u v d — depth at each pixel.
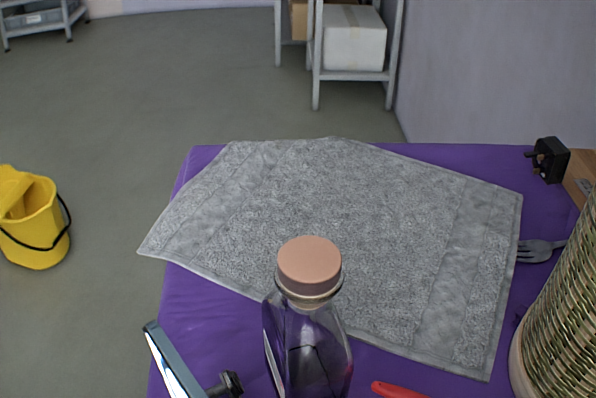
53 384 1.230
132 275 1.589
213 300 0.432
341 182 0.563
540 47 1.012
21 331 1.363
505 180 0.583
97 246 1.688
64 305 1.466
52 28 3.263
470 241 0.485
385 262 0.467
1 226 1.433
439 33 1.725
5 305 1.437
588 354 0.270
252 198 0.537
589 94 0.833
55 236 1.558
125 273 1.594
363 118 2.424
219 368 0.377
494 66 1.282
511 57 1.171
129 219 1.807
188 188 0.542
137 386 1.261
